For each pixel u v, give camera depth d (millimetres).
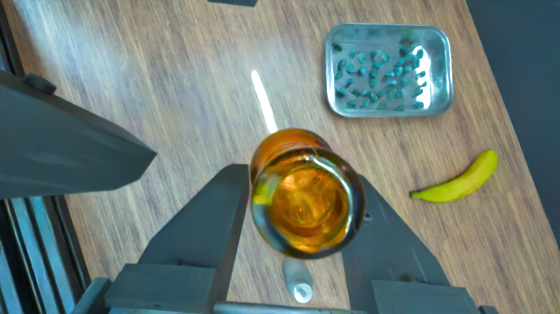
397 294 81
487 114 444
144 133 392
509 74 423
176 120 397
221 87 406
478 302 422
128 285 80
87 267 373
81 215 377
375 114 386
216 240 103
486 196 435
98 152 60
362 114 385
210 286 81
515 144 446
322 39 426
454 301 80
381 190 419
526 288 431
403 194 422
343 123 421
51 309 329
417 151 429
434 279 93
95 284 86
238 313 86
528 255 435
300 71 420
